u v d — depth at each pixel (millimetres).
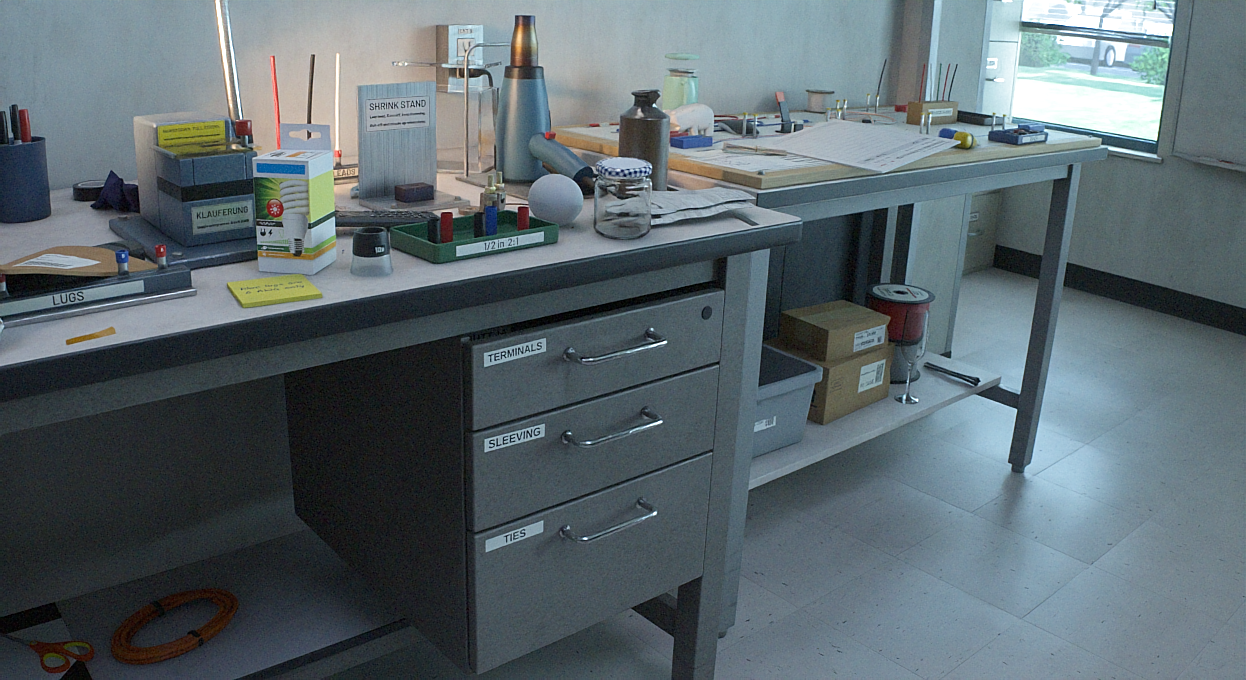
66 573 1599
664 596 1633
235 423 1736
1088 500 2354
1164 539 2172
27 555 1548
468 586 1233
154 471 1660
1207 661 1736
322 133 1055
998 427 2764
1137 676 1703
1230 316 3663
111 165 1489
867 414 2266
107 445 1596
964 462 2549
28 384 786
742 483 1729
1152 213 3845
